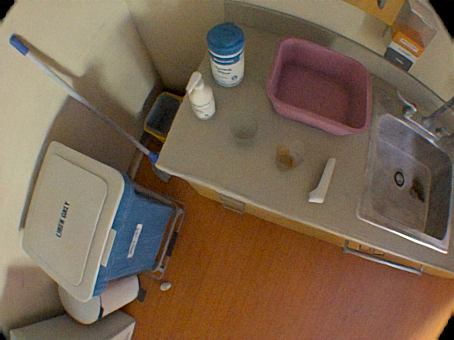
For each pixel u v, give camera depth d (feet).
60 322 2.993
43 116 2.417
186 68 4.507
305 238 5.027
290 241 5.040
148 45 4.071
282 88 2.540
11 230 2.201
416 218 2.649
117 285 4.002
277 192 2.328
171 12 3.037
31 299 2.660
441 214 2.261
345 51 2.481
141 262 3.888
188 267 5.065
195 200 5.353
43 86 2.228
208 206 5.309
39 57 1.960
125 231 2.981
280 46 2.248
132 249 3.283
